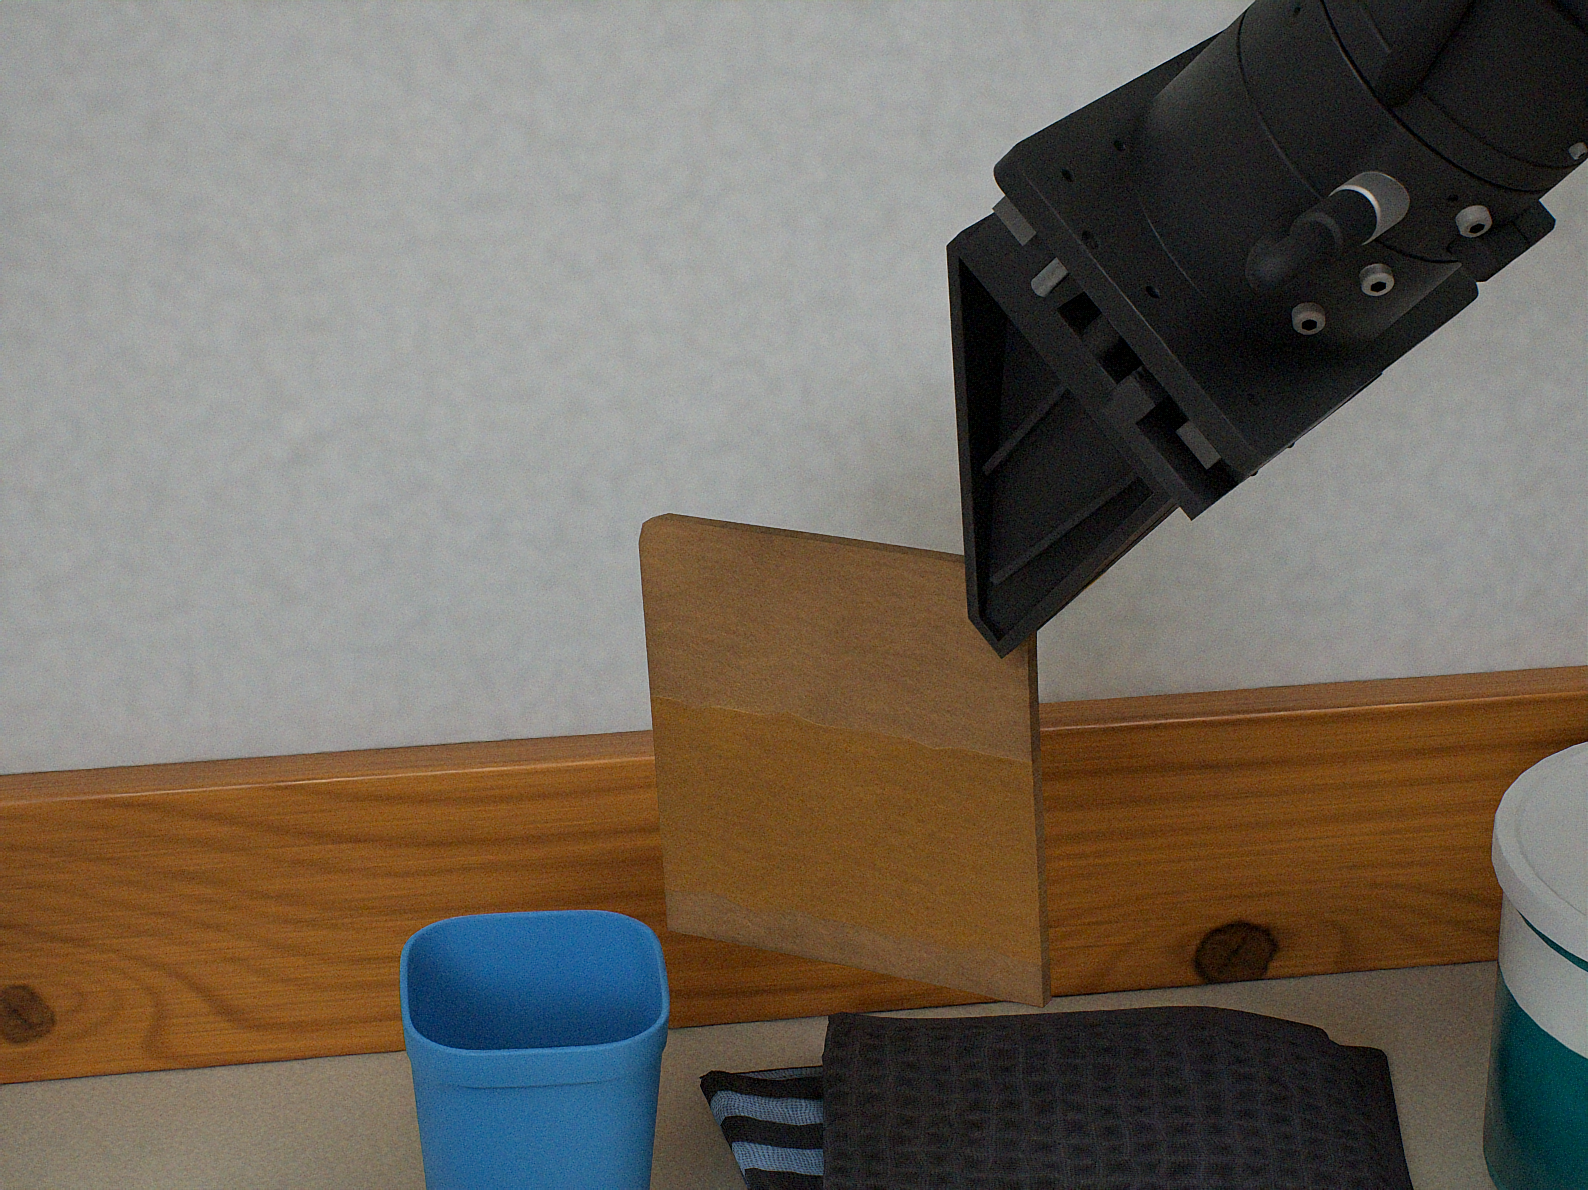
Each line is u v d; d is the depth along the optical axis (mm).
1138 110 696
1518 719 1052
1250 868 1058
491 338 966
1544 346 1022
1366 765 1049
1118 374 675
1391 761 1050
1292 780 1047
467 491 984
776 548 788
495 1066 855
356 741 1010
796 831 813
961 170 969
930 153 965
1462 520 1041
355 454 973
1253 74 659
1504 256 662
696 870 831
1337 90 645
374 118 935
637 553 1000
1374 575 1044
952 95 959
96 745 997
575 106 943
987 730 776
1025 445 741
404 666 1003
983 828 786
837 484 1002
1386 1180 956
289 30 921
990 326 726
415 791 999
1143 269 668
